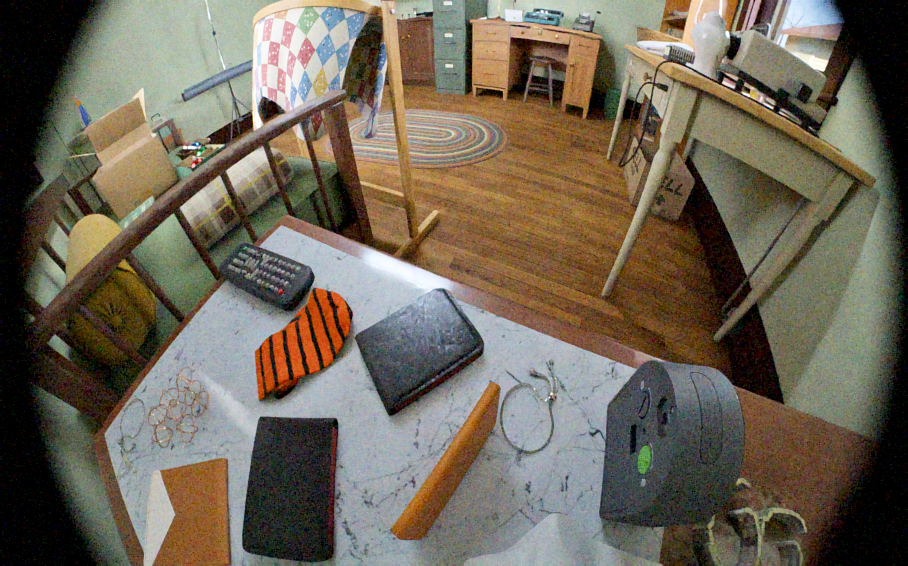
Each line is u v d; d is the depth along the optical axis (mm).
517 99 2701
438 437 213
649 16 1866
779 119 346
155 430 164
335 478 187
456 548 158
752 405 201
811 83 308
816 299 428
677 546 140
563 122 2255
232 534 142
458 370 248
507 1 2401
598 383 238
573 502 175
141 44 1227
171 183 746
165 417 191
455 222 1272
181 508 138
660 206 1314
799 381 432
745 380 657
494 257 1125
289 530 146
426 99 2689
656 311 938
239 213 436
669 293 993
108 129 581
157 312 365
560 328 282
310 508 159
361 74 925
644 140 1460
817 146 312
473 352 249
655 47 801
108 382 324
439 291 294
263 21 535
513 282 1040
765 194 720
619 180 1588
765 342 609
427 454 204
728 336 797
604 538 154
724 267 956
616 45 2224
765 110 357
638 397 164
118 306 260
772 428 180
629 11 1934
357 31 596
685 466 100
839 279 354
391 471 194
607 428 207
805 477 137
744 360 691
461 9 2149
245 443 194
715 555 114
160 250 494
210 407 210
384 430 215
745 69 381
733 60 446
